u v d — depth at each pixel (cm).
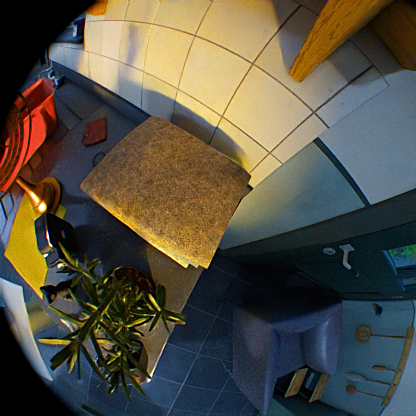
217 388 84.9
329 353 77.1
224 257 132.3
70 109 19.7
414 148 15.9
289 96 20.0
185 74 20.5
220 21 10.5
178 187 22.4
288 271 98.9
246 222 64.2
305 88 17.9
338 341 80.1
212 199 25.1
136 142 20.0
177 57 17.1
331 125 21.2
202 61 17.7
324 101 18.4
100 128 26.9
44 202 13.5
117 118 31.3
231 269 132.3
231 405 80.3
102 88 23.3
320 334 84.8
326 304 86.9
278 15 8.6
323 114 20.3
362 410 42.7
